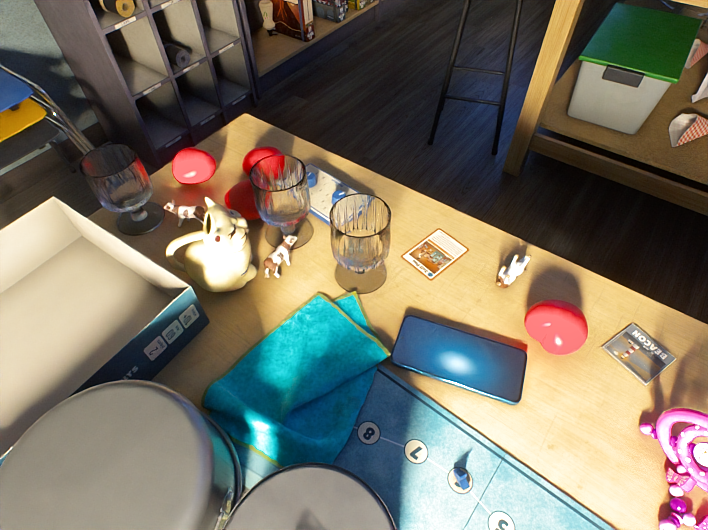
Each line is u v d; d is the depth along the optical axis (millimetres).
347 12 2629
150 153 1905
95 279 648
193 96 2153
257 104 2252
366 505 365
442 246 673
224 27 2000
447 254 663
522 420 509
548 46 1473
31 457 377
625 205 1763
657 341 567
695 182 1835
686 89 1857
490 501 456
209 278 591
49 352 576
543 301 557
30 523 349
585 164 1671
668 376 537
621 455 483
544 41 1470
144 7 1582
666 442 470
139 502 360
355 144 2050
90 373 556
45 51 1743
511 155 1828
